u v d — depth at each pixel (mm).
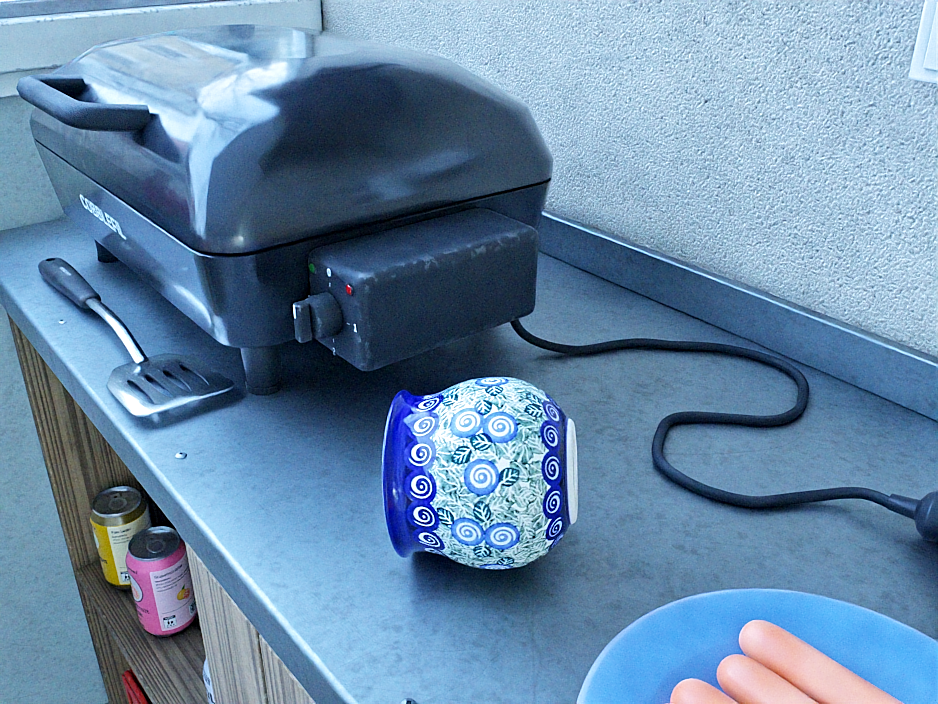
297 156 527
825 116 602
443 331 556
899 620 422
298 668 415
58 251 841
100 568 1070
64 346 665
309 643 405
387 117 571
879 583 445
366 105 568
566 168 814
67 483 1019
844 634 391
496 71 850
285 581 442
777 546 470
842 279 628
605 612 426
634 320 720
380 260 523
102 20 903
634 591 439
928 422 584
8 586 1098
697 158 696
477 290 562
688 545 471
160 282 617
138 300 742
